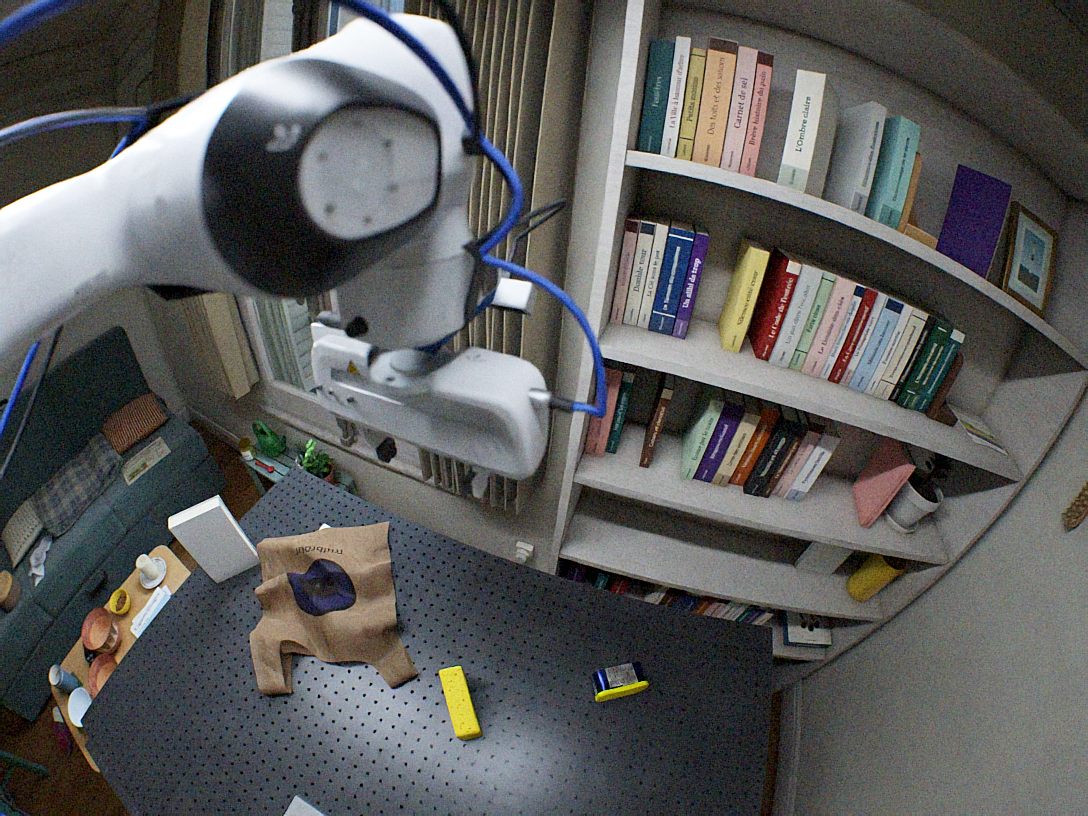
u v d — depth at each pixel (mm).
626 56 340
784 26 361
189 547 529
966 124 302
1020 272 322
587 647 649
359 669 552
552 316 762
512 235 596
